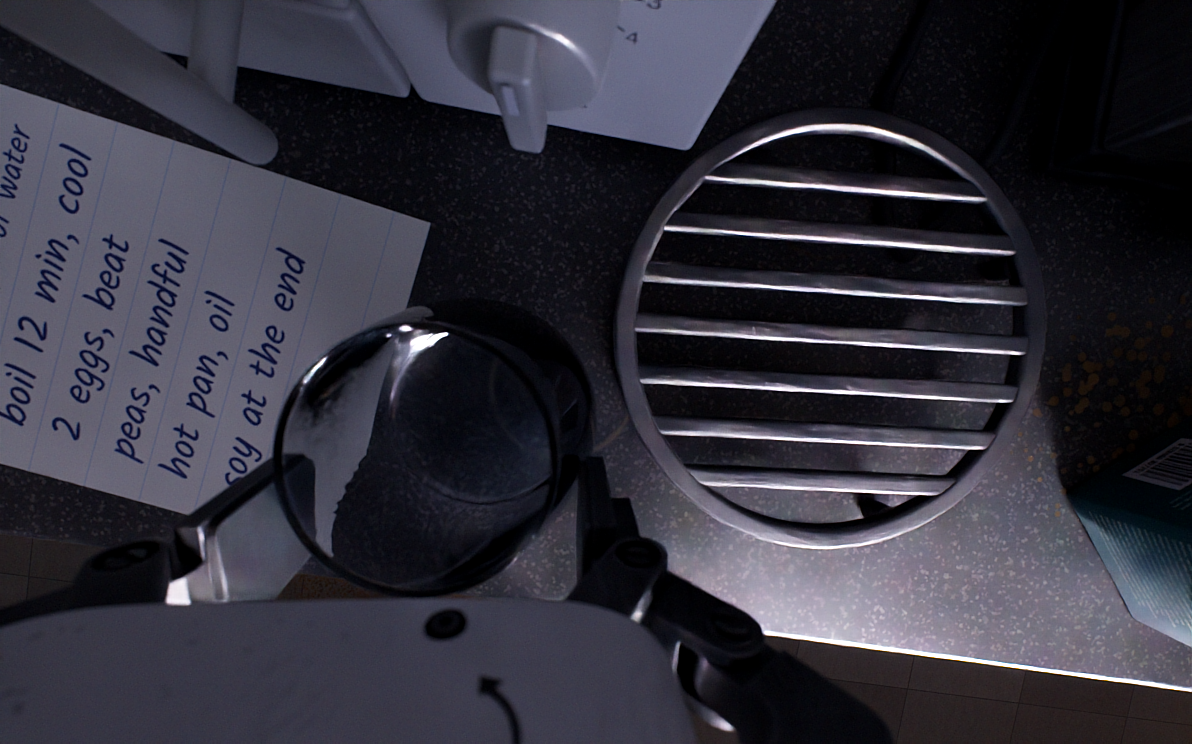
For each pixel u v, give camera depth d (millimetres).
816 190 194
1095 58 186
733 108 204
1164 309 219
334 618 68
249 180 196
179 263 197
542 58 103
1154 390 221
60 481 200
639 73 141
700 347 210
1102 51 184
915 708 1214
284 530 124
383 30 141
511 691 57
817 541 199
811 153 207
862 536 200
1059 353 218
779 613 219
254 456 203
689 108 156
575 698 57
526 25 94
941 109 208
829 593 220
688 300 208
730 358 211
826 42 204
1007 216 194
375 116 197
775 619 220
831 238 192
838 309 212
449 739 50
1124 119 173
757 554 217
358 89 196
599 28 102
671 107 157
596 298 206
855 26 204
